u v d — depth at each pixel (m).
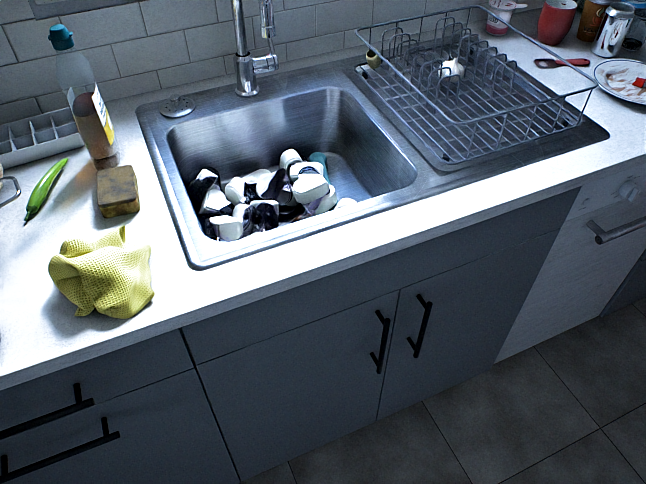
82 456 0.904
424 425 1.524
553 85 1.130
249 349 0.890
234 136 1.101
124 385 0.809
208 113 1.047
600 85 1.093
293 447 1.300
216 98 1.085
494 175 0.918
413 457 1.460
